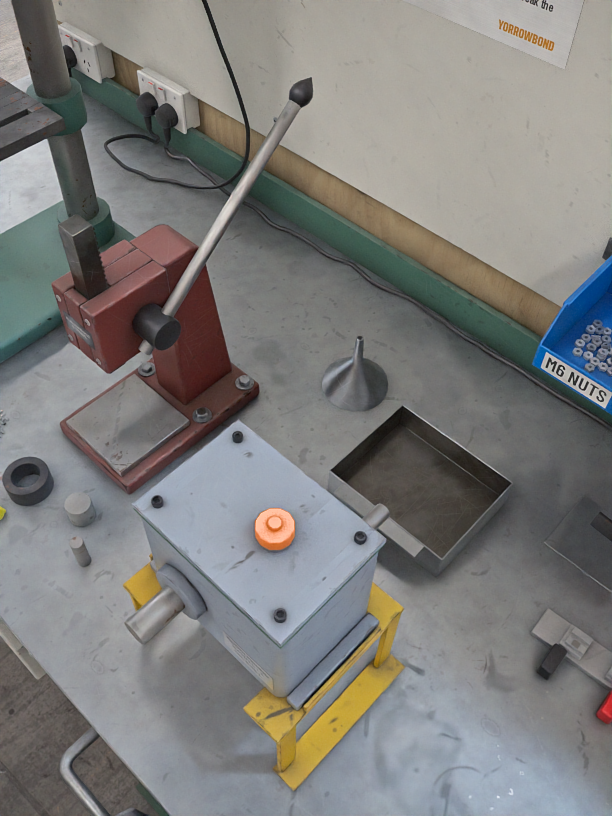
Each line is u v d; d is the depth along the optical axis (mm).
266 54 1105
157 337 804
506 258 1011
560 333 857
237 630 630
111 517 931
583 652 815
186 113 1309
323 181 1210
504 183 943
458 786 752
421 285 1139
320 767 761
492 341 1100
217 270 1200
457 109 928
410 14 895
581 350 856
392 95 986
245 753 768
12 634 885
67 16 1417
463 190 995
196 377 984
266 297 1166
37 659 823
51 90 987
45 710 1656
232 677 815
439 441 975
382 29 936
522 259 992
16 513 931
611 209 858
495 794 748
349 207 1203
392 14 913
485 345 1113
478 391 1061
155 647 833
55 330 1117
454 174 990
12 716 1647
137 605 781
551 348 863
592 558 905
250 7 1072
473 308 1089
